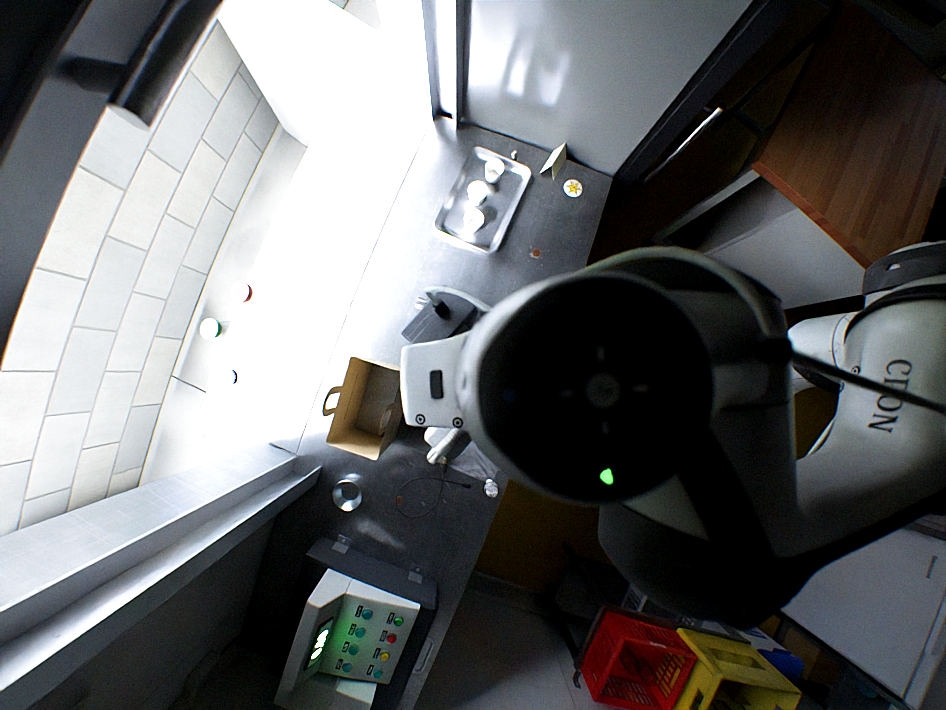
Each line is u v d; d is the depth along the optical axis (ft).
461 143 2.958
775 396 0.384
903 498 0.429
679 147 2.476
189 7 0.420
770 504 0.376
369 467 2.824
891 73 3.245
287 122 5.681
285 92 4.554
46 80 0.392
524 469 0.310
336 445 2.235
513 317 0.343
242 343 2.873
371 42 3.702
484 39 2.106
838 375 0.348
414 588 2.568
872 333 0.595
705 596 0.383
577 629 5.127
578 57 1.994
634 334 0.281
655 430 0.275
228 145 5.326
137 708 1.492
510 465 0.320
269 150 6.221
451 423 0.757
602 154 2.790
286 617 2.441
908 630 3.494
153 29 0.405
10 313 0.462
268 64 4.096
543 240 2.915
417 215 2.925
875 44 3.265
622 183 3.048
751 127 5.581
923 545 3.722
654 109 2.142
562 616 4.976
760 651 4.044
